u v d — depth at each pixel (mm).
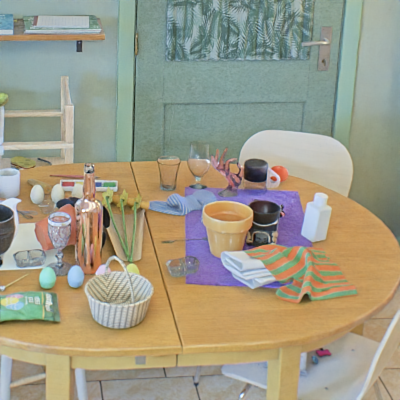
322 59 4192
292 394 2675
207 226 2874
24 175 3436
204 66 4146
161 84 4148
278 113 4264
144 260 2891
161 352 2486
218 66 4153
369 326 3997
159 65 4121
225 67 4158
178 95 4173
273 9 4083
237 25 4090
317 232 3012
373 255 2962
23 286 2739
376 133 4334
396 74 4257
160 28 4071
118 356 2477
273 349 2617
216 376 3651
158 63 4117
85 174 2735
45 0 3977
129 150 4213
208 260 2892
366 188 4413
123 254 2910
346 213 3222
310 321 2613
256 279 2721
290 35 4129
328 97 4255
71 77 4092
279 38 4127
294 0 4093
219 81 4174
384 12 4162
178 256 2919
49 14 3997
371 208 4447
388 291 2770
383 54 4221
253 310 2654
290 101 4243
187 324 2581
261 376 2880
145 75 4127
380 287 2789
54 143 3669
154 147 4234
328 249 2987
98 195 3298
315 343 2674
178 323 2584
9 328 2545
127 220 3127
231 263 2754
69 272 2726
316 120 4282
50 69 4070
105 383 3594
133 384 3592
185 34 4087
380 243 3035
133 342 2498
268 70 4184
